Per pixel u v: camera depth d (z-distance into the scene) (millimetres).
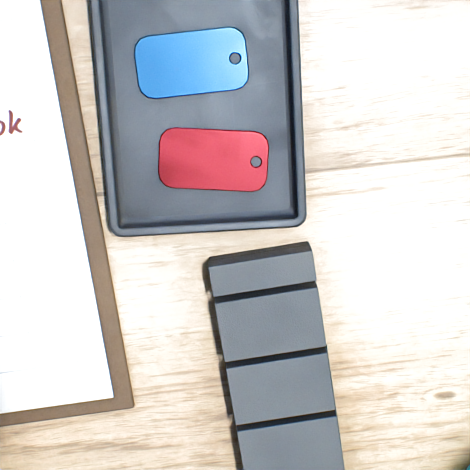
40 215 436
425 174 440
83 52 425
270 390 442
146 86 423
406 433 469
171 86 424
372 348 459
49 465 470
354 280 451
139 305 452
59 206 436
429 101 432
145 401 463
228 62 422
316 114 433
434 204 443
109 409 461
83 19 422
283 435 447
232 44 420
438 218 445
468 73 430
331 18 423
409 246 448
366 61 428
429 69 429
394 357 460
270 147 432
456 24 425
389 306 454
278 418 445
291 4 408
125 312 453
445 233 447
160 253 447
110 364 455
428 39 426
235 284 430
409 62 428
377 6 422
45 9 417
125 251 446
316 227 445
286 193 437
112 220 428
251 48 422
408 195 442
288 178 435
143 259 447
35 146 429
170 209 438
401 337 458
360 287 452
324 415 448
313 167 438
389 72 429
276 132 430
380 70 429
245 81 424
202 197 437
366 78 430
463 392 465
